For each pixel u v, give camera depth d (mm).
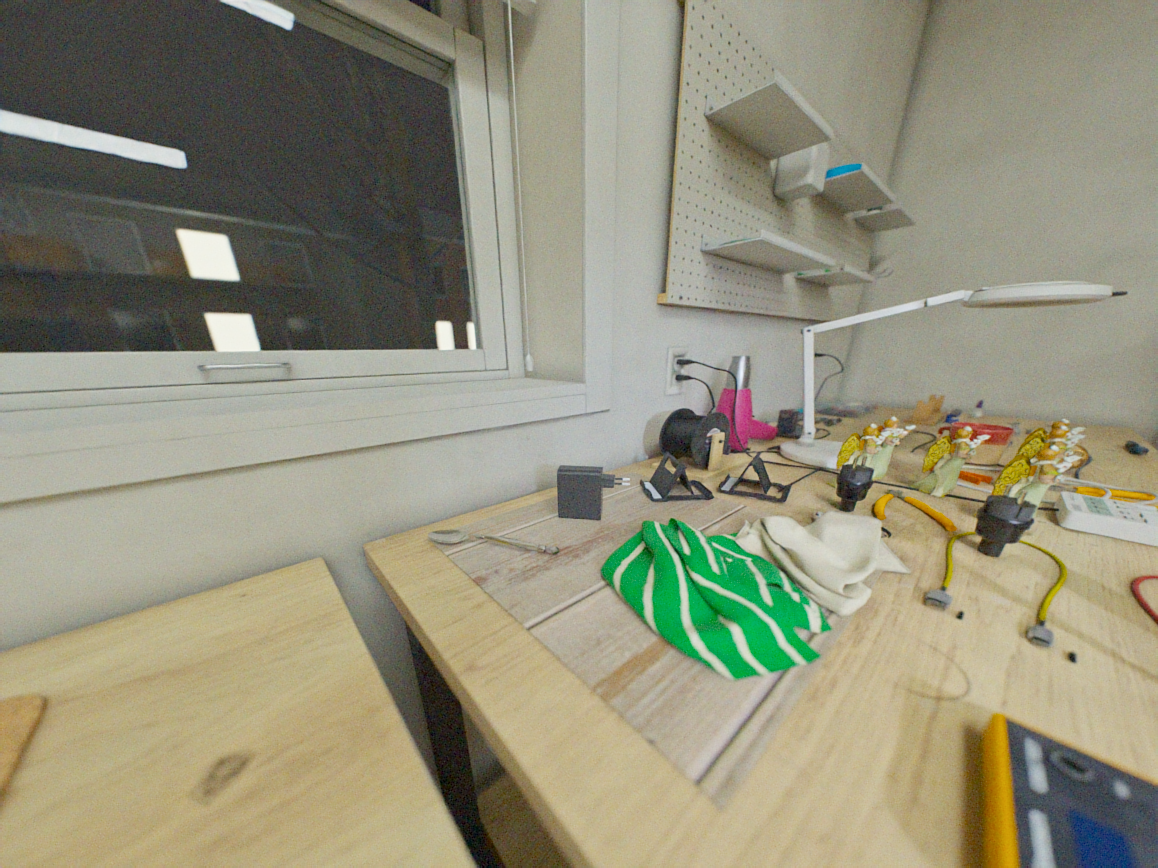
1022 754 195
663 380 768
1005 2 1046
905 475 680
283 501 398
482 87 566
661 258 672
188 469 338
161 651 294
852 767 210
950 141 1178
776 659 277
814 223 969
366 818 189
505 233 645
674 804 194
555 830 198
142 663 283
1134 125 952
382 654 520
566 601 346
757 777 206
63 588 314
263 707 247
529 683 264
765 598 324
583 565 402
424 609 339
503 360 708
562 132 532
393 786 202
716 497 581
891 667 275
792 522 431
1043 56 1023
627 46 520
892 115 1170
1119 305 1030
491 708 246
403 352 591
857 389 1509
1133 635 304
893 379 1419
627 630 310
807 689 258
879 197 960
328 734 230
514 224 651
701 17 560
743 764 210
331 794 199
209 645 299
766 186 785
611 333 629
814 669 271
